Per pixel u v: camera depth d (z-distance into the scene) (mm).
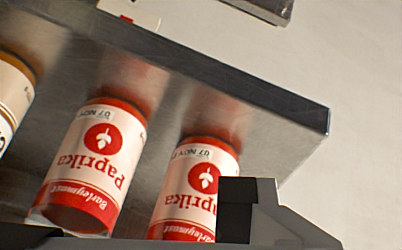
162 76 513
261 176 598
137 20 848
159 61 506
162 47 516
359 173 884
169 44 521
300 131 536
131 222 682
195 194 516
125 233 672
